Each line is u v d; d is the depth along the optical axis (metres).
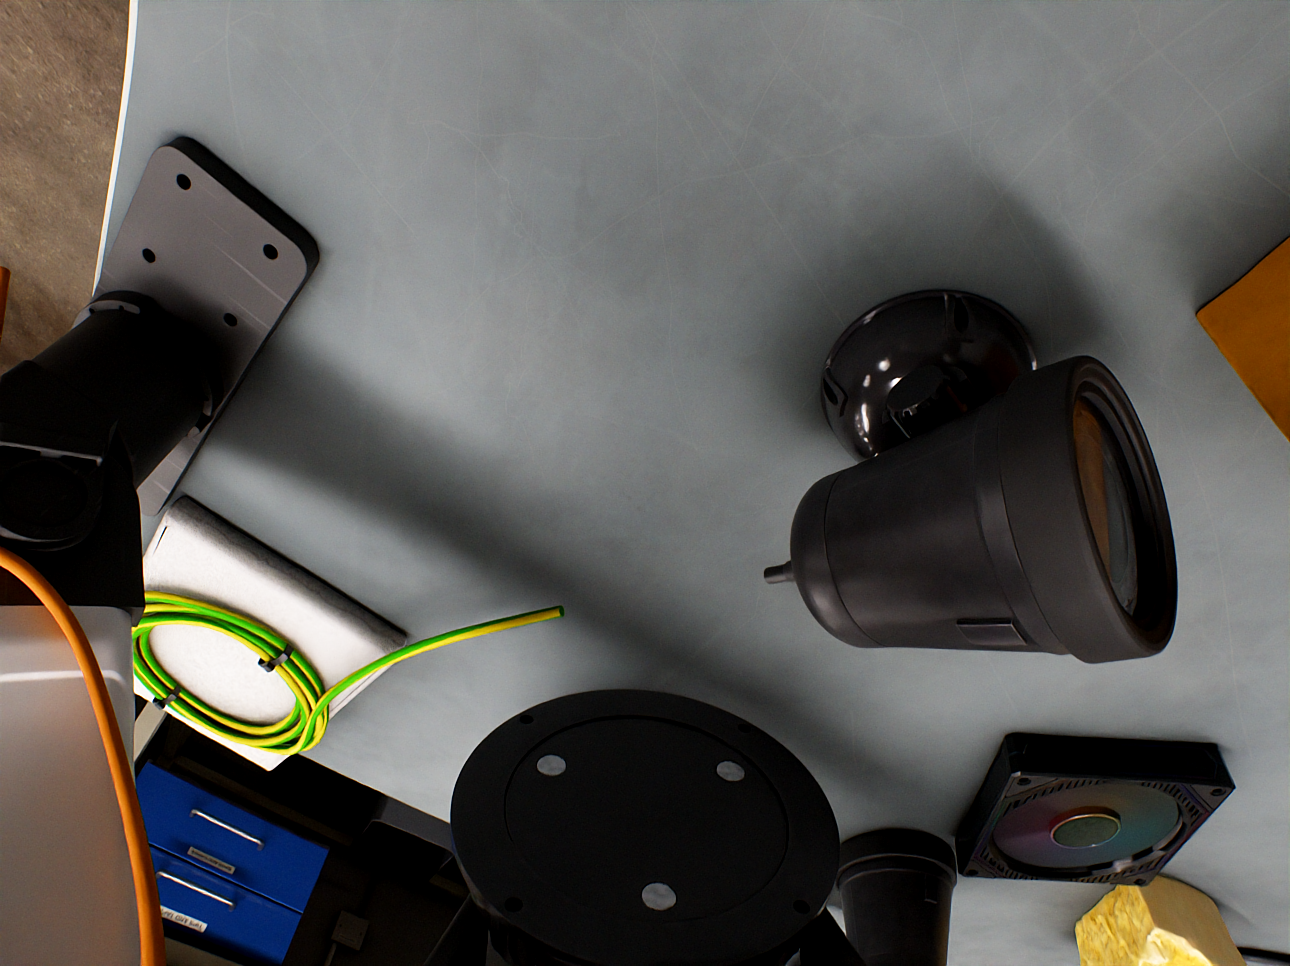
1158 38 0.212
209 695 0.478
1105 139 0.231
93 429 0.255
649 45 0.237
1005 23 0.217
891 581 0.213
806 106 0.241
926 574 0.204
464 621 0.423
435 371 0.324
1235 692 0.372
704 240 0.273
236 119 0.268
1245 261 0.246
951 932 0.577
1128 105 0.224
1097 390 0.209
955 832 0.484
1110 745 0.403
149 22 0.250
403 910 2.176
